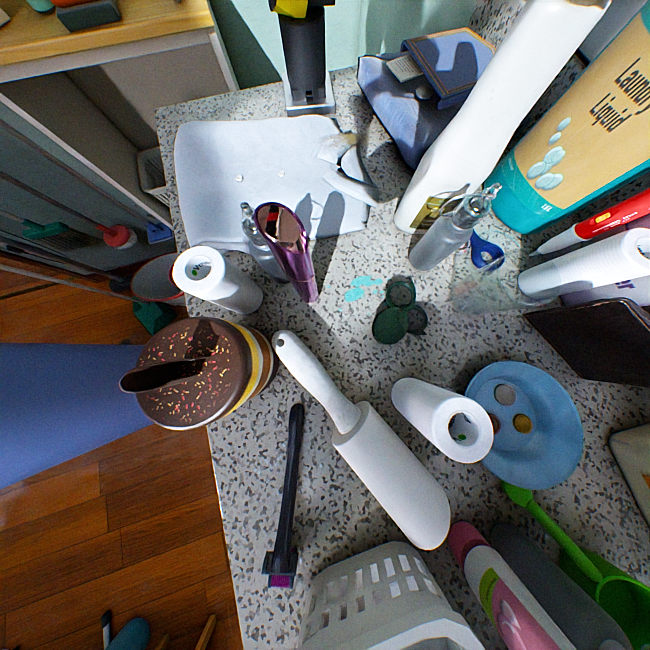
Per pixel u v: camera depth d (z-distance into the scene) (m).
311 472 0.166
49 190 0.656
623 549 0.156
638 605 0.134
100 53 0.314
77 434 0.511
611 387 0.183
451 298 0.201
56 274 1.155
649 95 0.114
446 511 0.122
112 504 0.911
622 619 0.134
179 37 0.323
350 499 0.162
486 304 0.200
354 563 0.145
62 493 0.919
